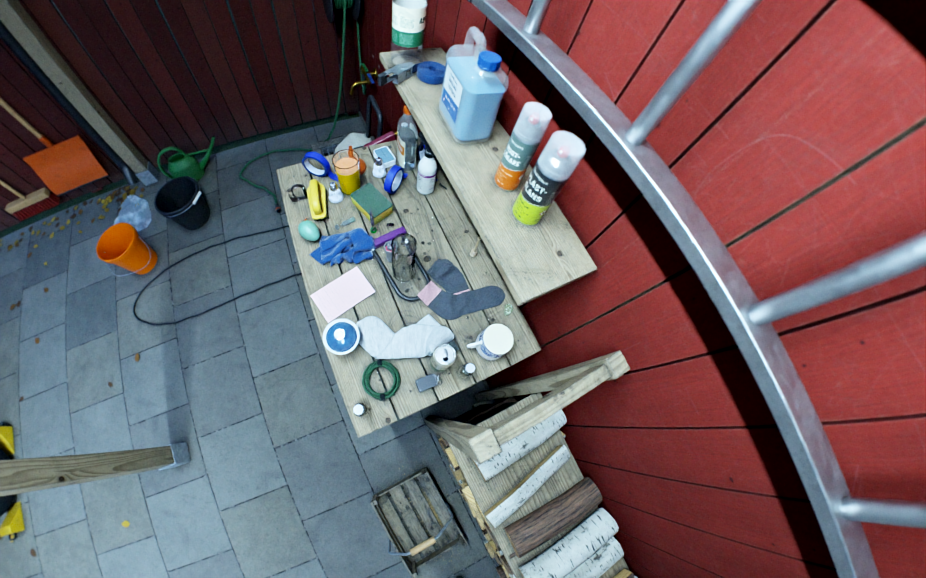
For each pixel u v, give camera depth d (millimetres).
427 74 721
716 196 364
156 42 1156
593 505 830
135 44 1099
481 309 963
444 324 924
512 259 582
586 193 588
